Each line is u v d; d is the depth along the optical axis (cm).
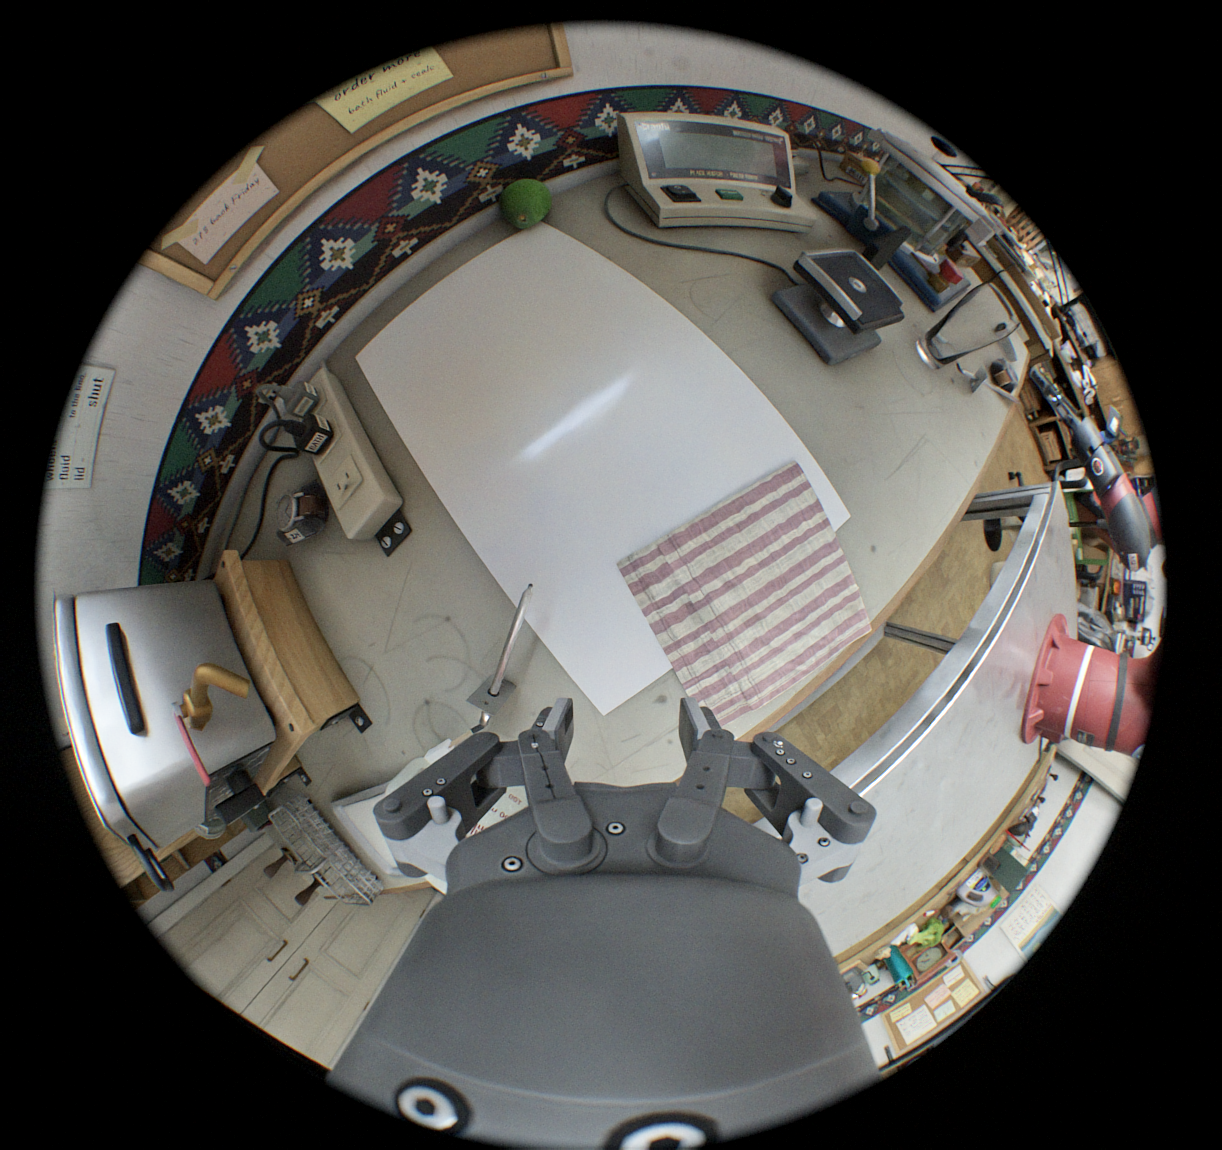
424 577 24.8
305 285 14.2
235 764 11.7
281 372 20.6
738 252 20.2
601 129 11.7
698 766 8.5
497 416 23.1
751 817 114.6
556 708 14.4
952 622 100.7
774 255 19.9
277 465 25.6
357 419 23.7
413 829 6.5
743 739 23.8
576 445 22.9
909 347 19.3
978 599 97.8
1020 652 16.9
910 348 19.3
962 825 18.8
